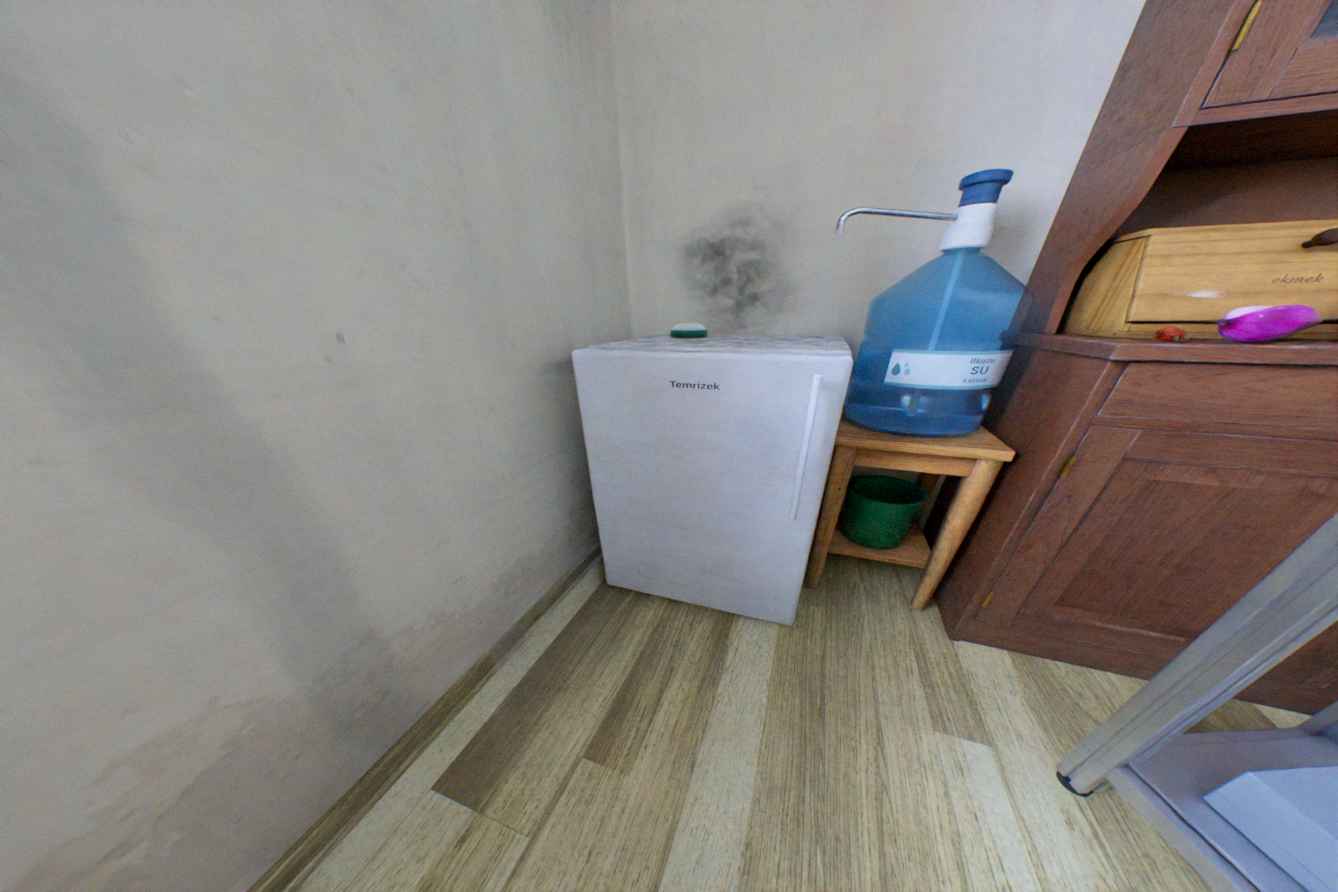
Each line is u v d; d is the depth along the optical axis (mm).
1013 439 775
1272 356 490
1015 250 824
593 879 522
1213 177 679
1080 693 769
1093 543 691
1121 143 615
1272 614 402
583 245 894
